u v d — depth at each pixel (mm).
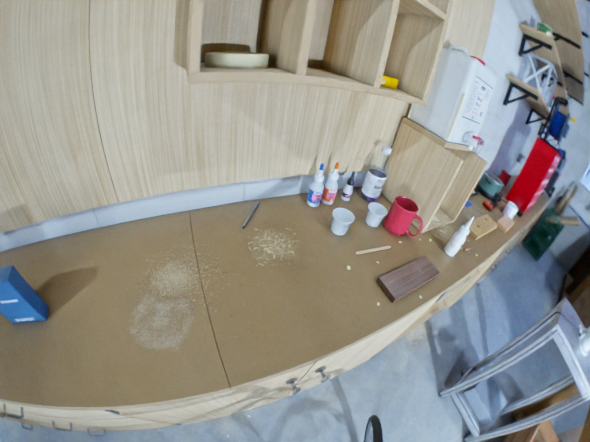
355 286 541
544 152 818
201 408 513
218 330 420
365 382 1136
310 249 611
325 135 651
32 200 375
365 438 800
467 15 455
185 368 352
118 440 658
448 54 468
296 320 461
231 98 481
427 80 404
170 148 500
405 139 710
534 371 1052
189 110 460
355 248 635
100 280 438
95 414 330
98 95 338
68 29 204
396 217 667
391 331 683
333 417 978
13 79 183
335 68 456
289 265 564
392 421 953
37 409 235
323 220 703
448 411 962
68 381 255
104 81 326
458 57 444
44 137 316
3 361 194
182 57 373
